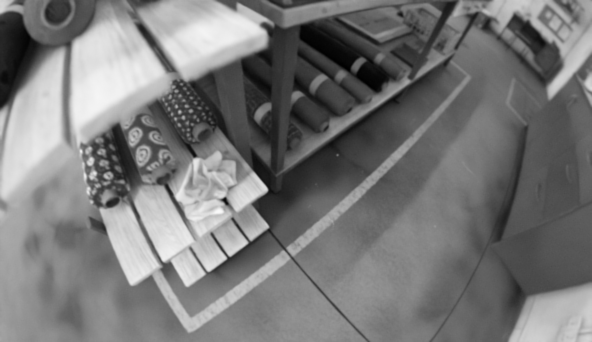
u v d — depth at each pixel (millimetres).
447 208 1152
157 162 419
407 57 1463
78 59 157
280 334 804
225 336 776
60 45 175
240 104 445
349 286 926
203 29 180
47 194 934
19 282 627
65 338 585
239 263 937
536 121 1415
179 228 435
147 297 804
